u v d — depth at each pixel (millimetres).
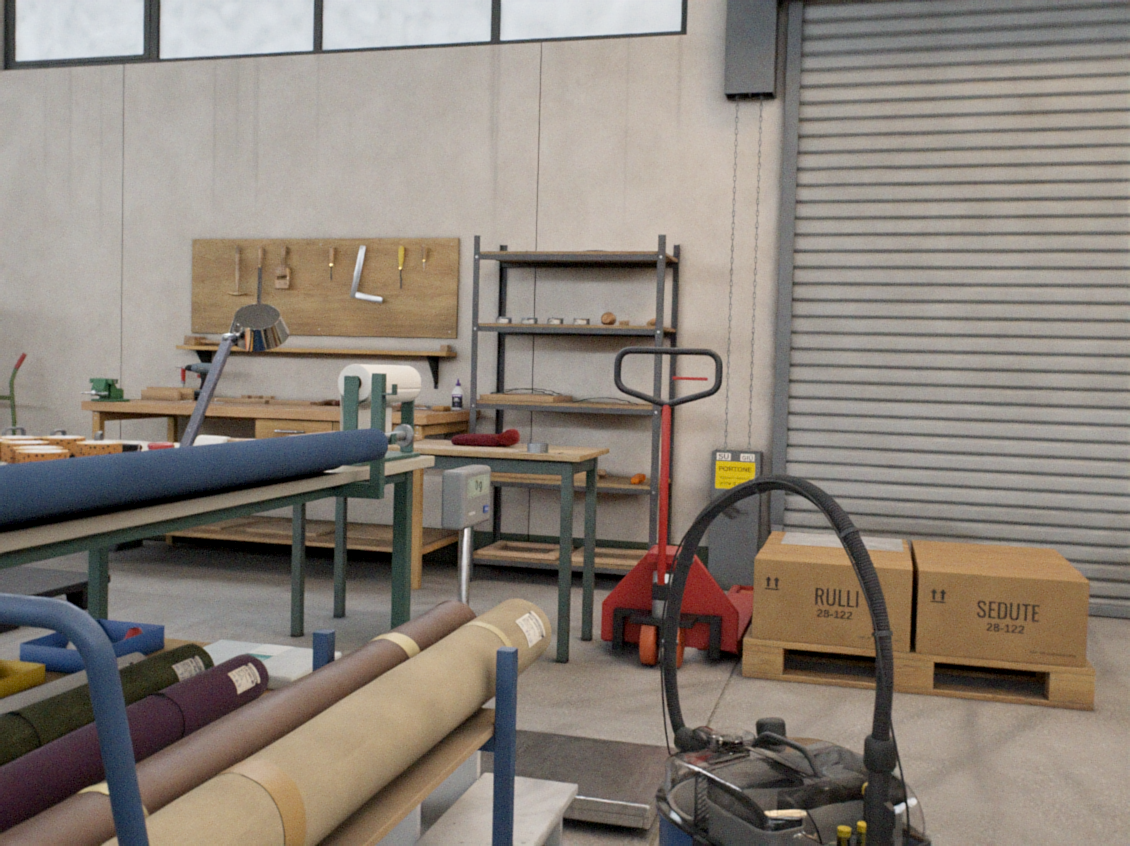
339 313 6510
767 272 5870
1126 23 5338
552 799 2285
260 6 6712
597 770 2936
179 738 2516
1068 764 3318
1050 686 3894
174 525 2228
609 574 6156
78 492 1687
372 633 4694
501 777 1892
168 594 5357
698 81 5930
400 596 3345
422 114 6348
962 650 3982
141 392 6446
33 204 7062
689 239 5973
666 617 2498
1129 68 5329
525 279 6222
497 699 1888
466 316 6322
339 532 4948
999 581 3940
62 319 7035
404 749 1555
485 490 3080
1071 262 5427
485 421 6315
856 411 5720
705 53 5915
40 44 7115
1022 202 5485
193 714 2560
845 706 3841
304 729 1439
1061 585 3887
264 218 6636
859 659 4398
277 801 1252
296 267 6572
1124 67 5335
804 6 5728
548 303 6192
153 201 6831
